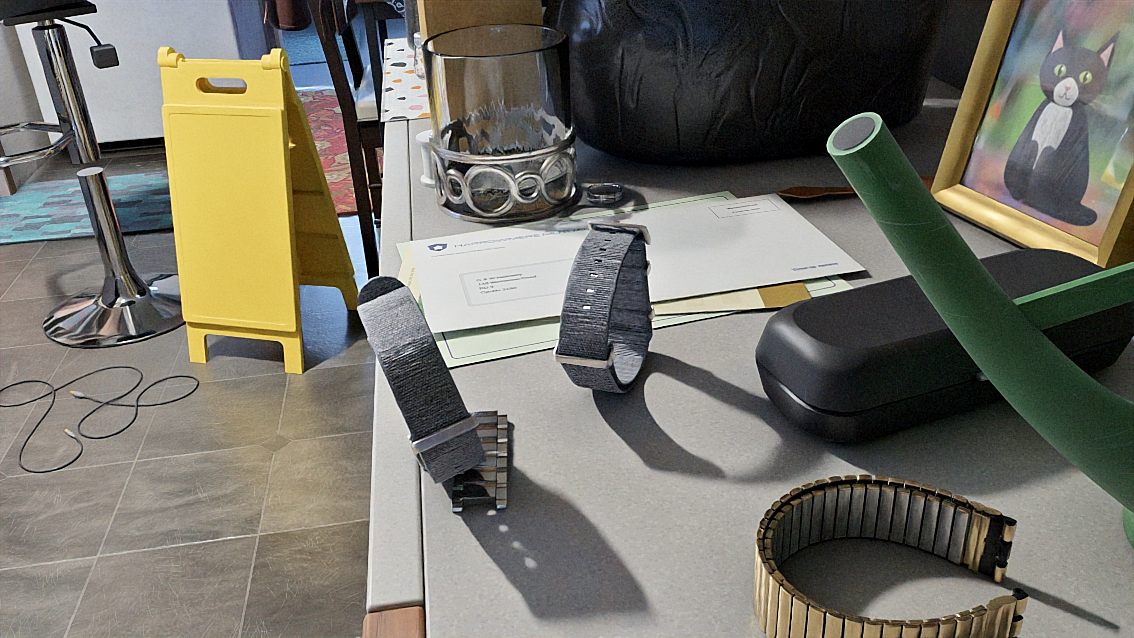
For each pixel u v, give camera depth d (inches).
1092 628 11.40
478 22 25.94
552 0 25.74
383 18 79.50
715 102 24.36
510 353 17.63
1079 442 10.12
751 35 23.47
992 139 21.27
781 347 14.84
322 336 88.44
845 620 10.47
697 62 23.72
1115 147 18.55
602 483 14.24
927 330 14.53
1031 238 19.95
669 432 15.29
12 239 112.17
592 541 13.15
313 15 86.05
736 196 23.91
